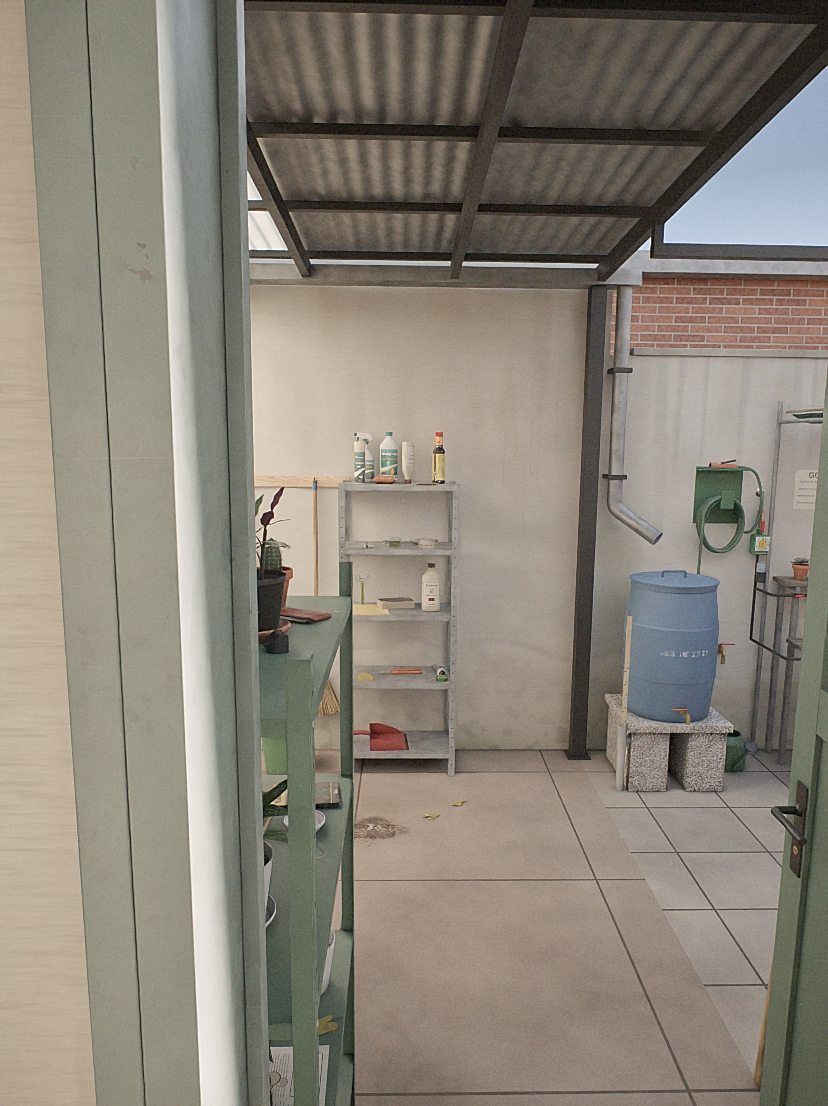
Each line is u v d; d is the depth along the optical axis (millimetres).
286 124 2335
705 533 4127
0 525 363
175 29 347
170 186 341
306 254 3595
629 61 1981
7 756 381
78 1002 403
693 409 4021
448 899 2876
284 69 2046
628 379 3990
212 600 422
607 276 3670
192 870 385
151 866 381
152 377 344
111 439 348
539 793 3757
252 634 475
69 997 402
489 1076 2070
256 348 3924
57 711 378
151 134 328
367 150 2580
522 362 3964
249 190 2956
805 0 1707
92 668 364
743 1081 2060
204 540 404
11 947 397
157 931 387
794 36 1862
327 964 1637
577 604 4068
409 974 2467
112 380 344
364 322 3916
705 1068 2103
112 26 321
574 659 4130
